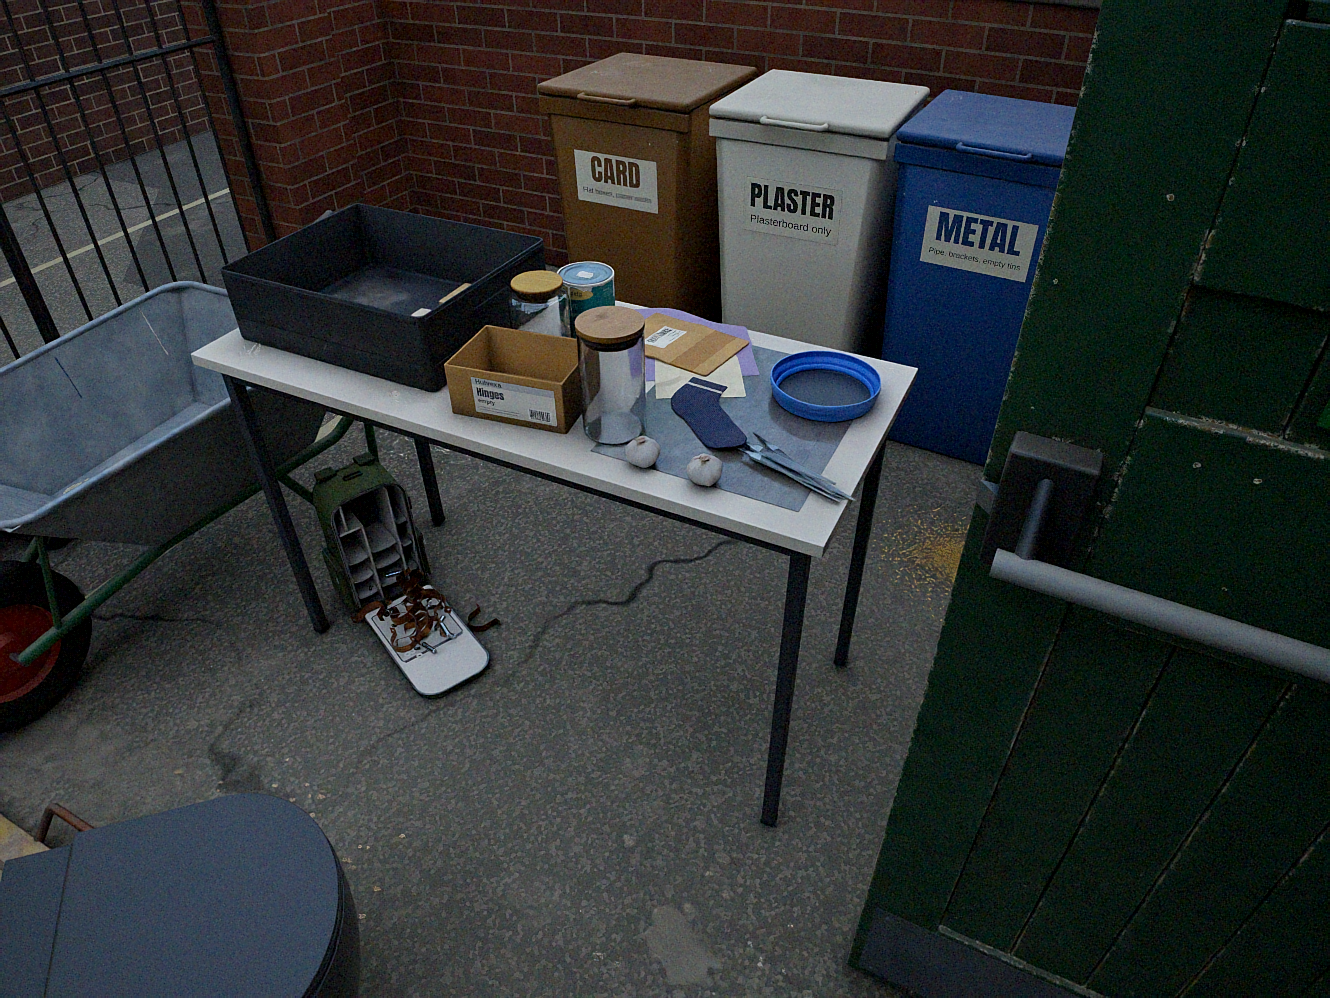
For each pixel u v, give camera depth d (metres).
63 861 1.147
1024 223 2.086
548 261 3.653
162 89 4.970
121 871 1.114
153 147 5.025
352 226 1.776
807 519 1.198
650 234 2.578
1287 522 0.689
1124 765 0.924
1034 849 1.067
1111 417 0.712
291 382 1.482
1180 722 0.859
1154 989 1.112
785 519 1.198
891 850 1.188
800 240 2.381
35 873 1.132
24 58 2.339
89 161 4.709
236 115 3.000
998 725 0.964
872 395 1.425
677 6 2.826
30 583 1.715
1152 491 0.730
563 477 1.302
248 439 1.688
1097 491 0.754
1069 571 0.713
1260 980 1.010
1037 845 1.060
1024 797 1.023
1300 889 0.904
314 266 1.715
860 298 2.433
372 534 2.063
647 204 2.520
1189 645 0.795
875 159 2.163
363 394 1.451
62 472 1.958
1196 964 1.047
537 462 1.309
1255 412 0.665
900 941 1.307
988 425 2.460
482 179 3.563
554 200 3.468
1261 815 0.875
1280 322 0.621
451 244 1.720
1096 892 1.058
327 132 3.193
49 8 4.286
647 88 2.389
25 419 1.891
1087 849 1.023
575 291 1.517
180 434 1.664
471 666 1.931
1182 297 0.635
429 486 2.257
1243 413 0.669
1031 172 2.005
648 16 2.886
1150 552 0.762
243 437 1.856
